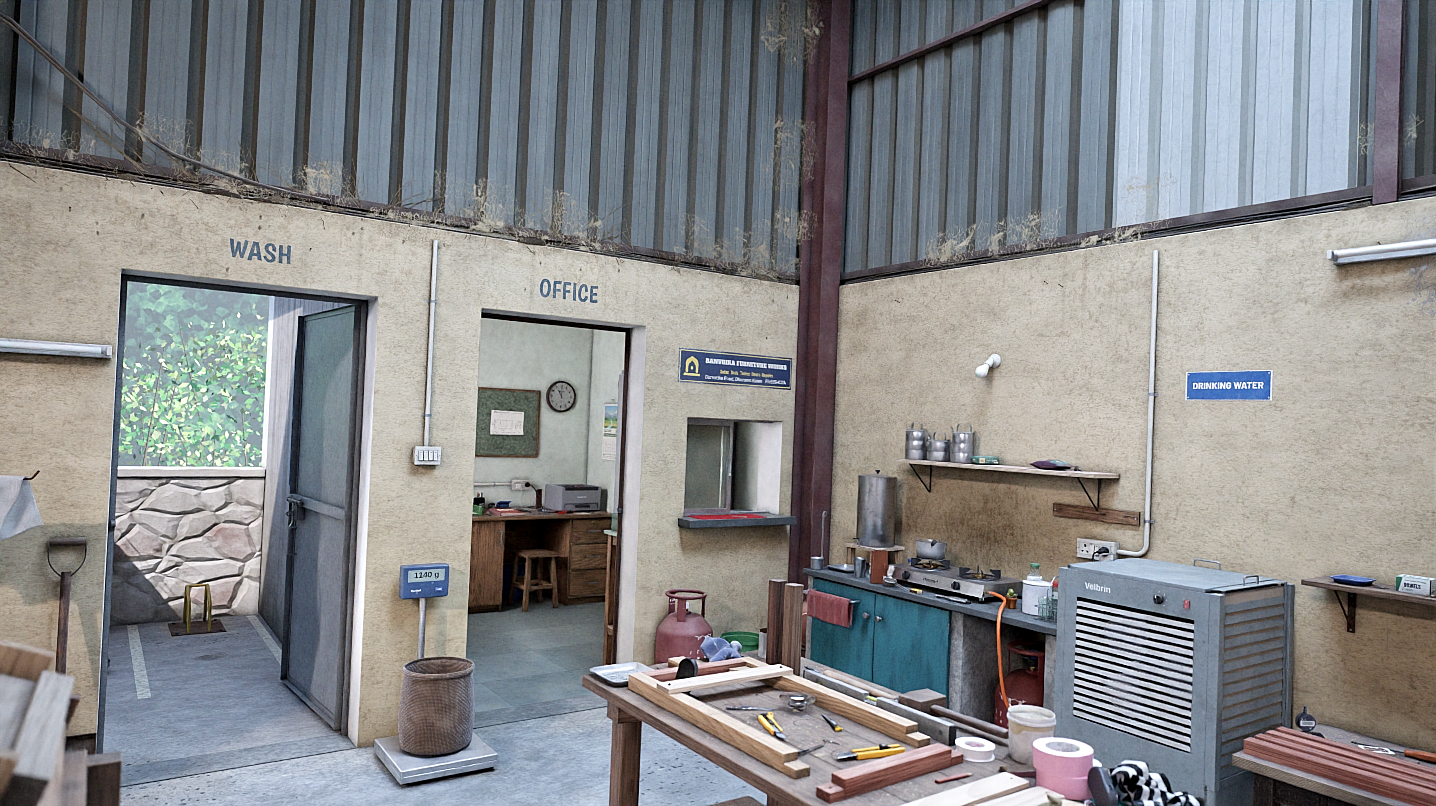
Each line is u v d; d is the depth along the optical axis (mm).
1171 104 3993
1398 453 3158
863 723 2499
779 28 5713
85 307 3556
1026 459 4411
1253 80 3736
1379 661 3178
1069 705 3478
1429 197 3118
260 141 3997
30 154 3465
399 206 4339
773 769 2152
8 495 3195
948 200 5020
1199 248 3761
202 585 6392
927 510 4917
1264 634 3245
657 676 2758
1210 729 3042
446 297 4379
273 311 6801
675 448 5141
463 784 3804
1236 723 3126
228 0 3921
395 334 4242
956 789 2038
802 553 5630
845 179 5757
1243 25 3754
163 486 6395
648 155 5138
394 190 4358
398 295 4248
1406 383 3148
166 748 4066
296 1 4076
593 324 5041
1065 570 3518
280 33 4040
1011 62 4744
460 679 3935
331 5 4161
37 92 3544
